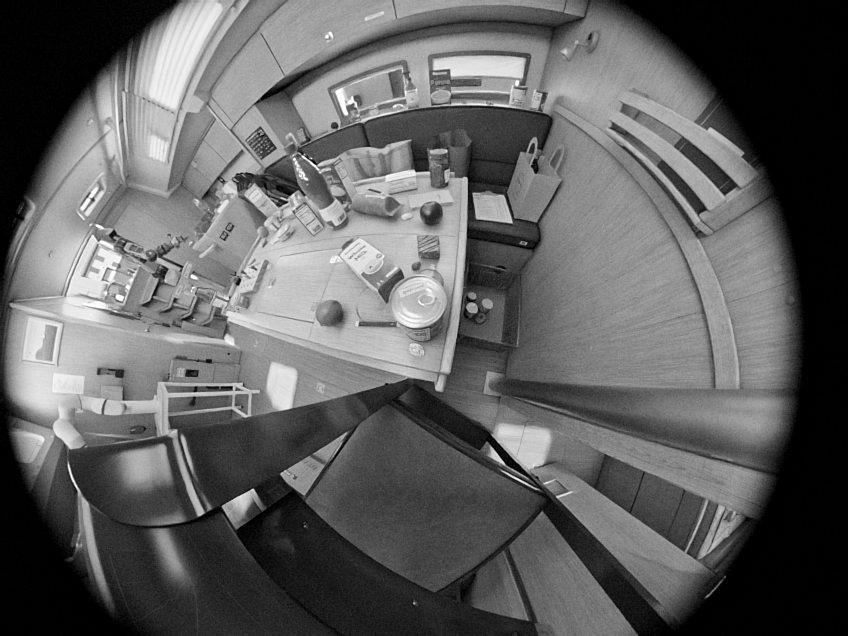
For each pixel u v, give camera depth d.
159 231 0.695
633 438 0.123
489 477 0.264
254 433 0.074
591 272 0.303
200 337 1.204
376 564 0.061
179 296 0.749
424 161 0.695
